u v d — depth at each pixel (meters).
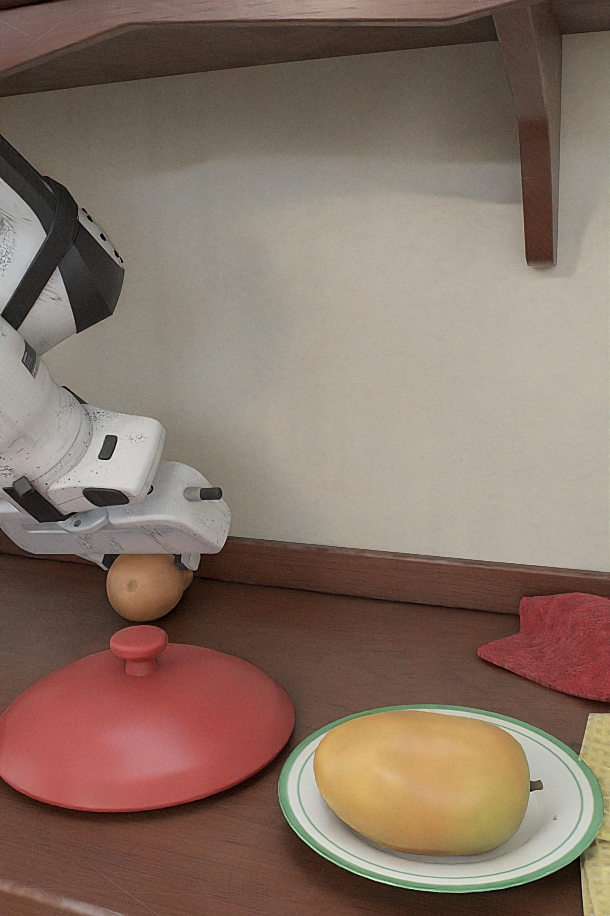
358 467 0.806
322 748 0.455
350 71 0.733
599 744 0.512
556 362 0.723
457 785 0.414
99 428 0.633
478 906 0.415
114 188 0.835
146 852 0.460
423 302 0.752
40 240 0.602
